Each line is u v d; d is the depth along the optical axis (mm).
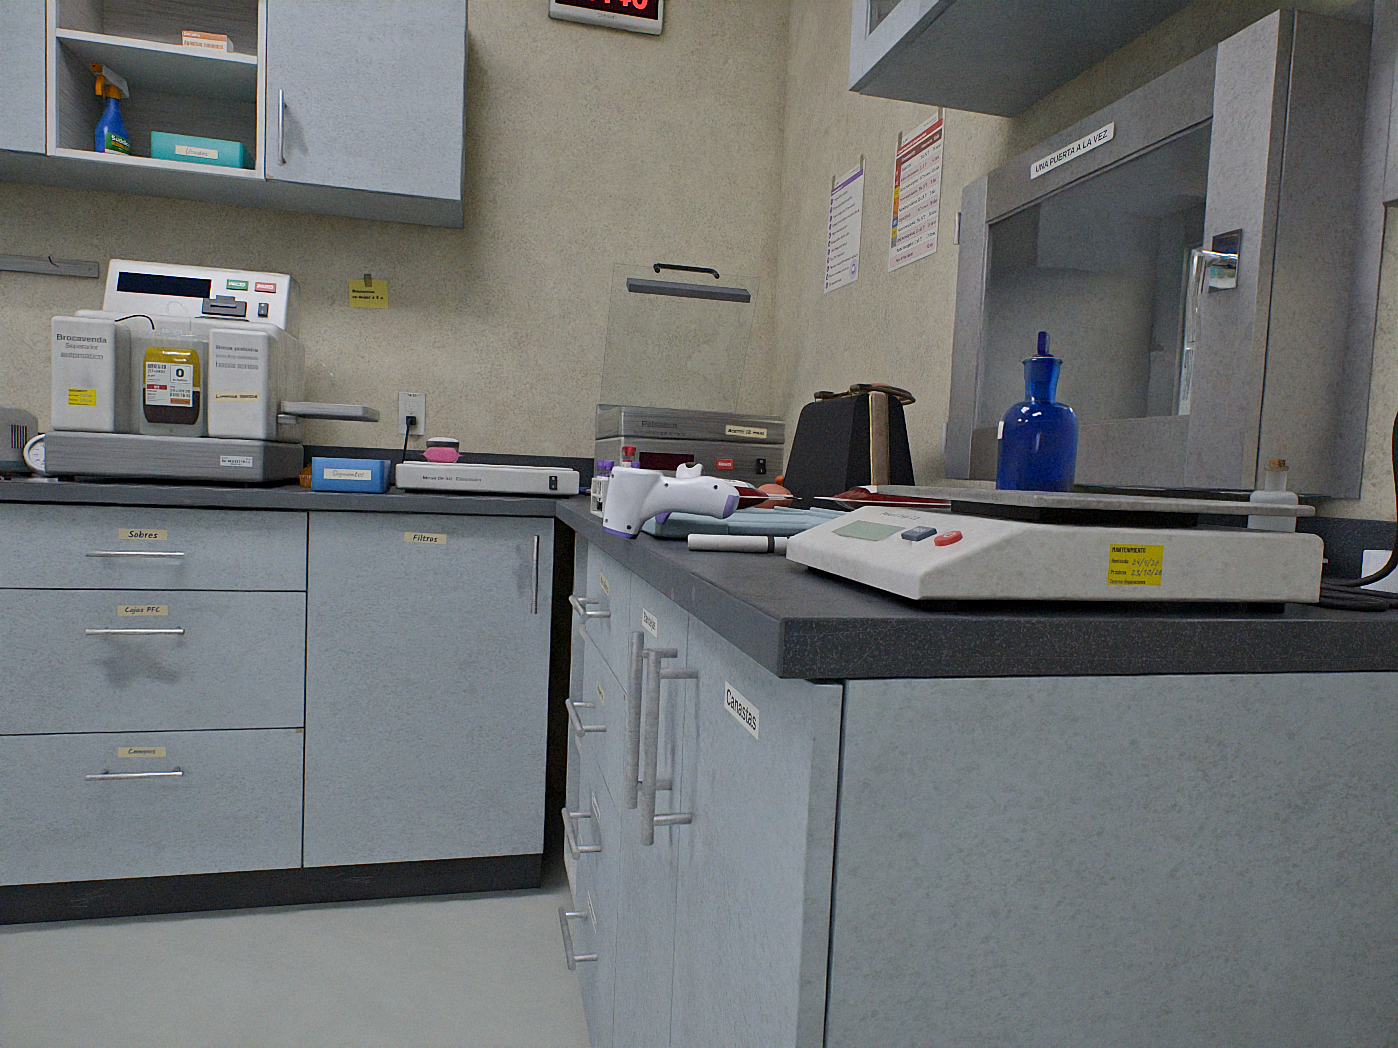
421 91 2195
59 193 2269
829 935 528
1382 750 610
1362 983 621
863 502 1279
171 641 1789
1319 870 605
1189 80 990
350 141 2165
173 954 1737
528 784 1982
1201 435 959
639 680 841
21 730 1737
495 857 2045
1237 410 914
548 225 2563
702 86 2641
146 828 1802
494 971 1728
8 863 1748
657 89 2610
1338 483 929
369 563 1869
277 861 1867
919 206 1844
